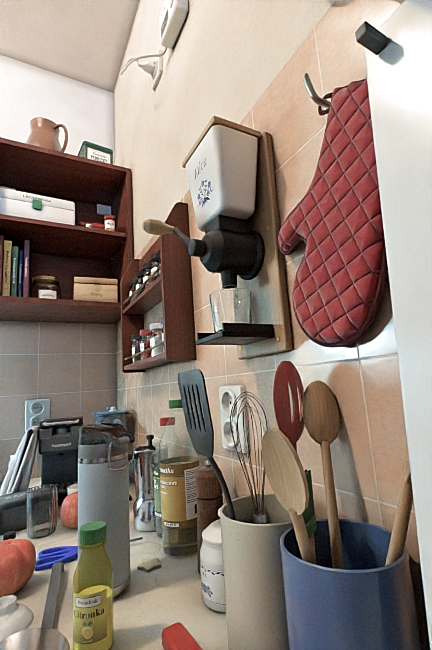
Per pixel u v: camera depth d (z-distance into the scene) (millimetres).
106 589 425
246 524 381
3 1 1292
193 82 852
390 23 312
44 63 1540
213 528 517
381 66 316
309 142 481
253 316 562
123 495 560
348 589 271
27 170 1292
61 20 1370
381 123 310
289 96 521
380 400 374
